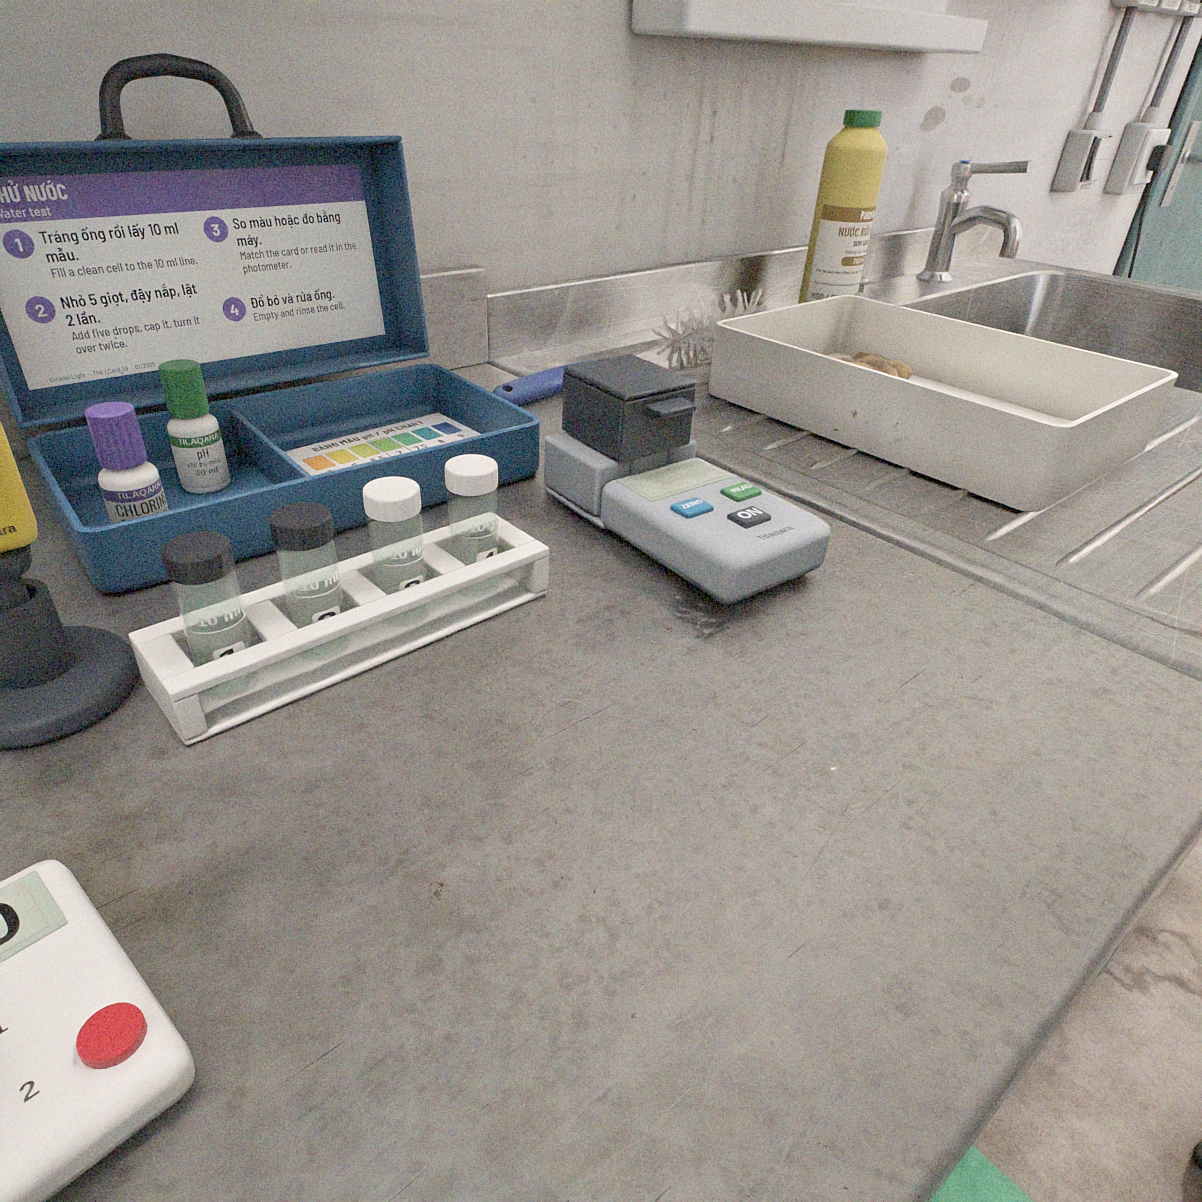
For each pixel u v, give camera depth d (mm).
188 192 543
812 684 383
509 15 660
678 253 891
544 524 506
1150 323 1164
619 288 838
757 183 921
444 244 712
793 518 449
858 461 621
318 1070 231
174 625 356
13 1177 189
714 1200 207
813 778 332
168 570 321
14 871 283
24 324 514
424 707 360
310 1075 229
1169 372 627
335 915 272
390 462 485
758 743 348
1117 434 588
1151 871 298
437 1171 211
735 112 854
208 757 331
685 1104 226
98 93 517
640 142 795
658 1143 218
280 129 592
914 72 1007
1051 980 261
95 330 538
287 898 277
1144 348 1178
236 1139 215
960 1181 1018
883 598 447
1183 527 546
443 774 327
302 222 592
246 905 274
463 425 614
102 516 486
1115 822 317
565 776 328
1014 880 293
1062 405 694
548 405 681
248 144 517
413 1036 239
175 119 549
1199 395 759
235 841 296
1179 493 591
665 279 873
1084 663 403
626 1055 237
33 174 492
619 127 773
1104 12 1221
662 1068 234
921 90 1031
